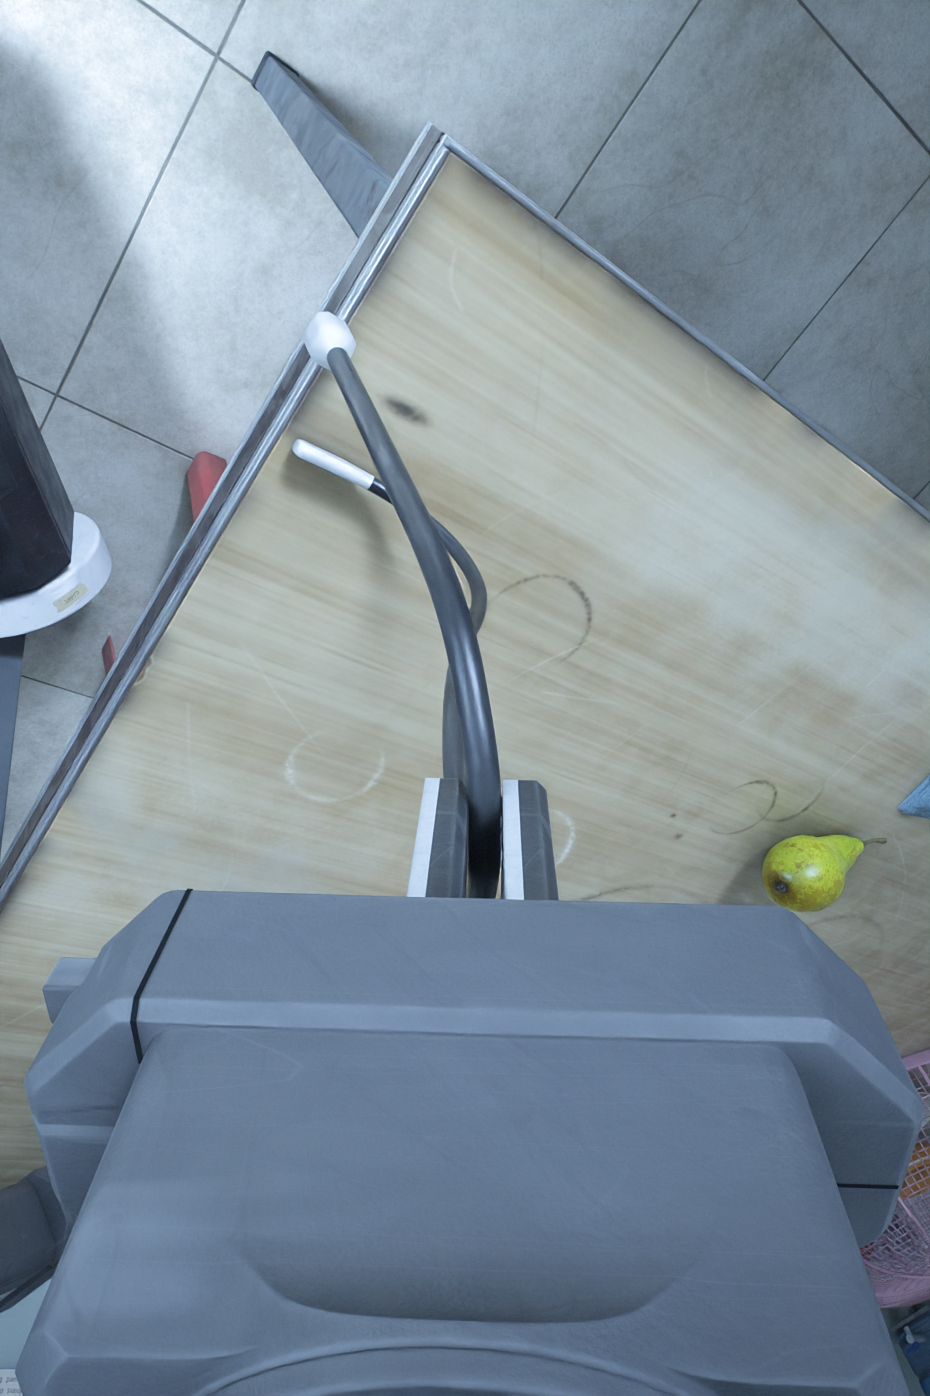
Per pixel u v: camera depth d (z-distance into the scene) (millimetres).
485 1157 105
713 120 1121
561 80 1052
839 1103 124
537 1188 101
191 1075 114
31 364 1088
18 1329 1619
